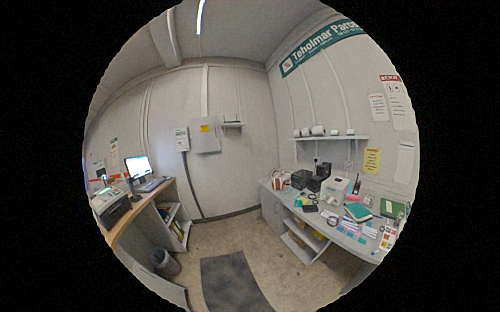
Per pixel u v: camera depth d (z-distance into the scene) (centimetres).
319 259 36.6
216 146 104.5
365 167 35.3
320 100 64.2
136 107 55.9
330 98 53.9
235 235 93.4
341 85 38.9
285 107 113.8
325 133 62.7
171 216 66.5
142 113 64.1
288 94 99.7
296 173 76.4
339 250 33.1
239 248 72.9
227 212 127.7
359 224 16.9
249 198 139.4
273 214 84.7
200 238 82.2
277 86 115.8
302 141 95.2
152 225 40.8
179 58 60.2
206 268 40.4
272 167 149.0
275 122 142.7
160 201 84.1
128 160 37.0
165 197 87.8
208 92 99.9
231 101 113.5
